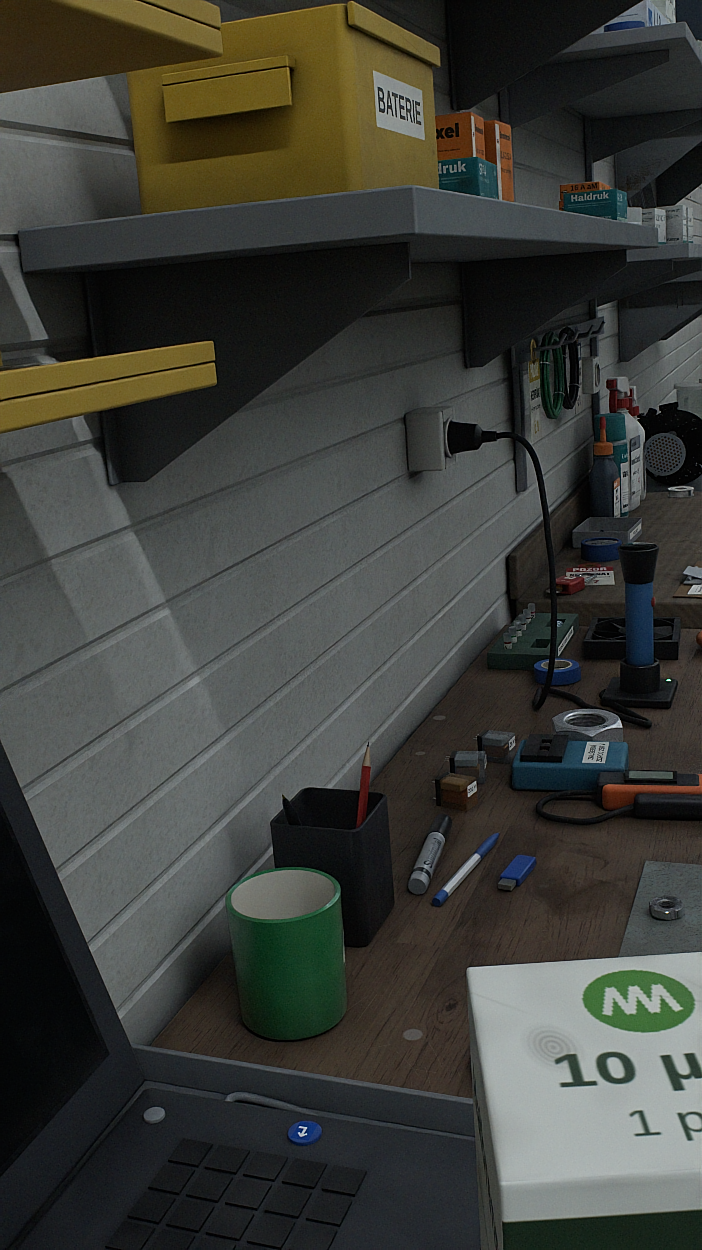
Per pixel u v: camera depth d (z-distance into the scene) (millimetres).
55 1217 583
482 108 1676
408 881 1024
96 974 664
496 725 1399
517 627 1658
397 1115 665
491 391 1744
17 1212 570
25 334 712
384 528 1320
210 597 941
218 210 652
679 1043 293
